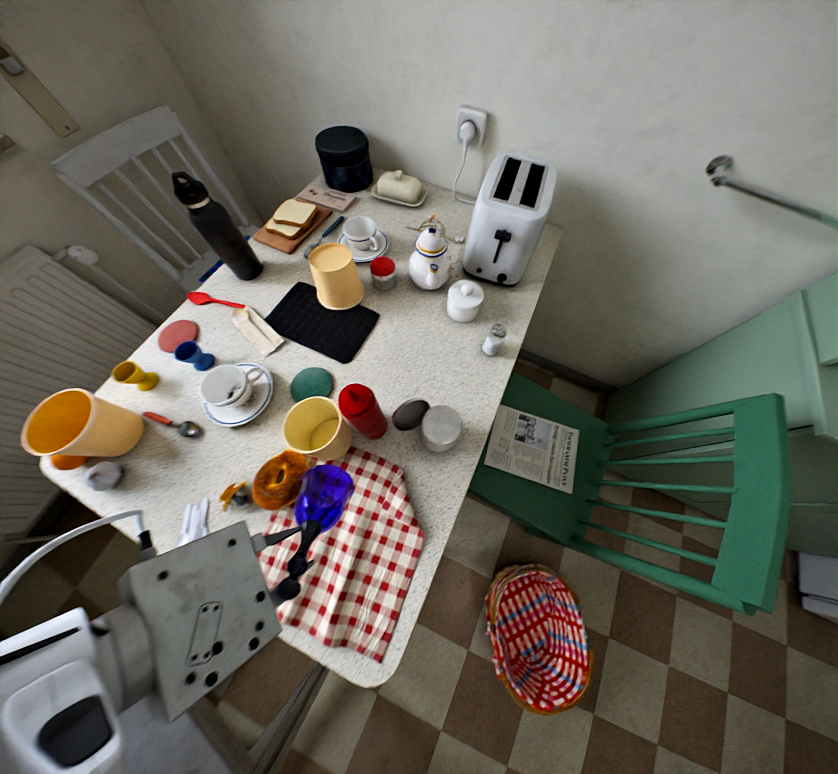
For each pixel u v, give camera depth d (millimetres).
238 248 601
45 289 749
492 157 732
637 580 1080
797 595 1067
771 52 399
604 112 561
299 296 659
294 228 726
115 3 677
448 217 802
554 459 816
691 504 1122
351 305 646
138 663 163
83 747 115
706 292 781
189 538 451
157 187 876
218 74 832
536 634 991
